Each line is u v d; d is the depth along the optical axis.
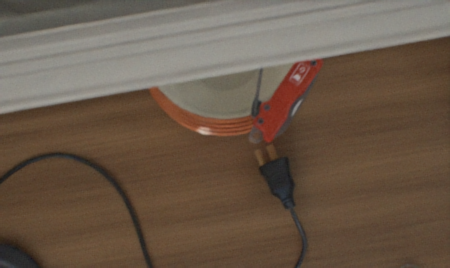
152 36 0.477
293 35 0.516
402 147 1.046
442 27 0.537
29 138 1.048
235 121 0.938
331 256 1.024
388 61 1.063
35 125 1.051
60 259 1.024
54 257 1.024
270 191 1.015
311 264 1.023
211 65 0.533
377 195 1.036
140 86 0.533
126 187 1.038
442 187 1.038
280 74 0.984
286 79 0.935
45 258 1.024
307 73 0.936
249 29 0.484
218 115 0.955
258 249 1.026
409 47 1.066
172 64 0.524
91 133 1.049
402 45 1.067
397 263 1.023
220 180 1.039
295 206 1.019
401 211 1.033
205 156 1.044
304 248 1.020
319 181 1.039
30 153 1.045
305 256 1.024
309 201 1.035
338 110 1.053
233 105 0.982
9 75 0.485
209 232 1.029
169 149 1.046
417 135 1.048
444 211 1.033
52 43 0.471
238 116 0.944
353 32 0.527
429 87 1.058
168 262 1.023
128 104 1.055
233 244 1.027
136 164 1.043
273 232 1.029
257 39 0.509
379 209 1.033
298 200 1.035
